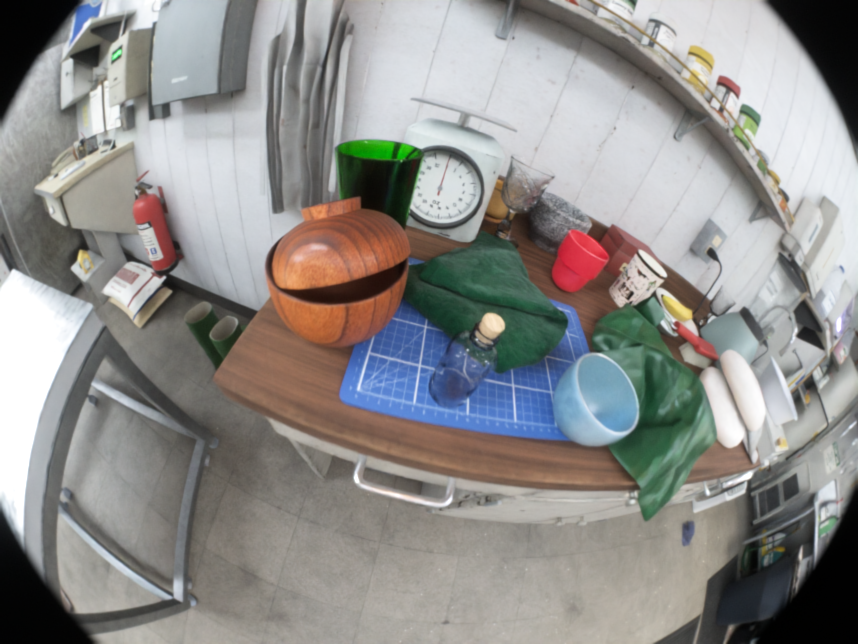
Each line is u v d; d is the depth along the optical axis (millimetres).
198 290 1150
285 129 518
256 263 925
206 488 661
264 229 803
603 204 546
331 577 603
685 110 297
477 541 801
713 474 223
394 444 204
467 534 817
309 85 428
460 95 454
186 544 429
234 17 248
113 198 563
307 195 662
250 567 529
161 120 491
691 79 203
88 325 231
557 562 748
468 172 346
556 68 359
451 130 331
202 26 225
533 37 321
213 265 985
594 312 408
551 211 435
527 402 257
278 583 524
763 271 433
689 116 298
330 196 661
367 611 536
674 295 625
